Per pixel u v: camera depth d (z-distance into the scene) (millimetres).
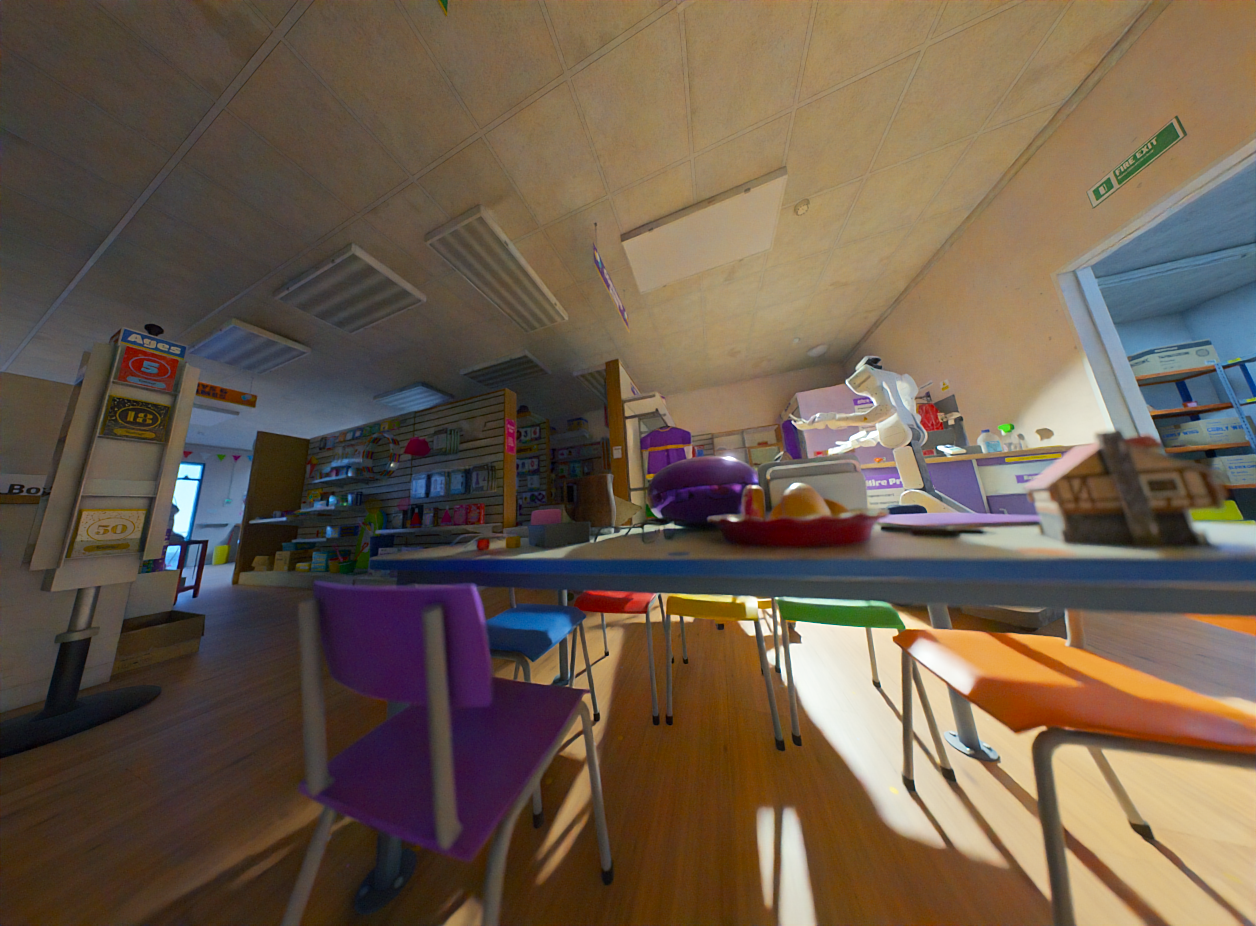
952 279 2500
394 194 1900
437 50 1331
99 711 1036
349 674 351
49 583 1026
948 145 1823
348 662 349
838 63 1449
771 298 3095
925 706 674
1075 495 290
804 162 1865
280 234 2109
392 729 438
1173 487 255
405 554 599
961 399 2551
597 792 500
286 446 4336
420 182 1842
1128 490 266
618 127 1638
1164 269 2600
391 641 317
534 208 2040
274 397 4637
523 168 1802
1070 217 1690
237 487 7169
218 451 6955
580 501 792
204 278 2428
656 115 1598
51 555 1016
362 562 3435
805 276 2819
